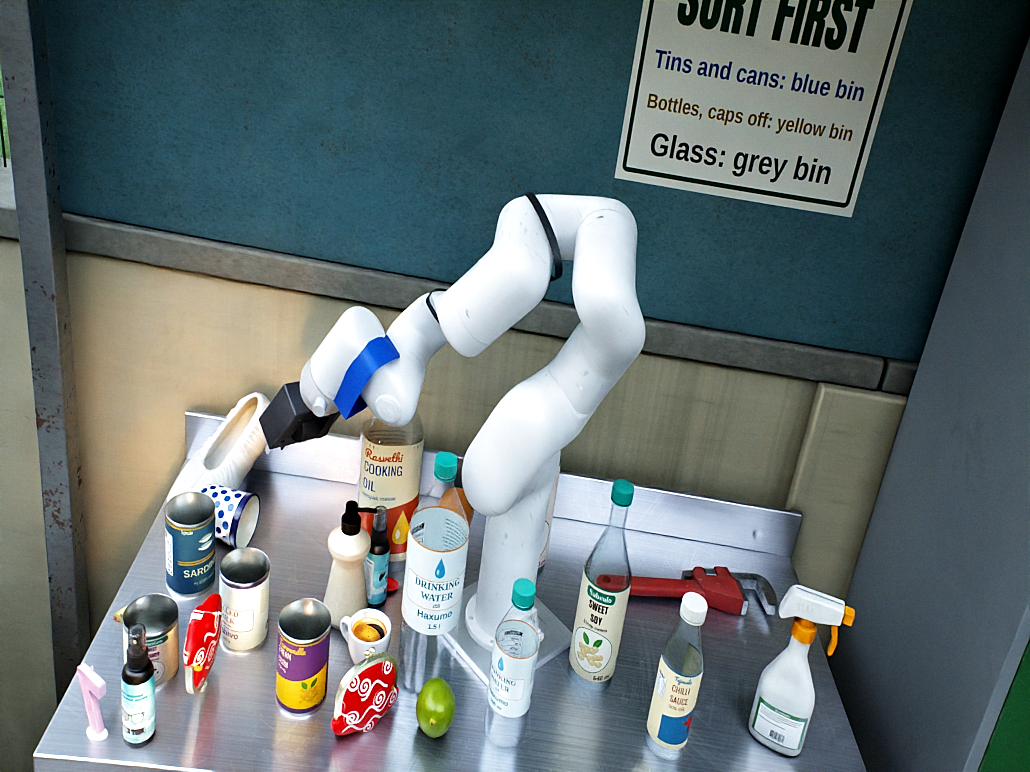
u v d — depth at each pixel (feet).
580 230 4.169
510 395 4.248
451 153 5.290
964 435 5.062
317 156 5.307
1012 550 4.568
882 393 5.778
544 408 4.179
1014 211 4.857
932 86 5.142
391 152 5.292
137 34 5.084
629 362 4.119
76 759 4.185
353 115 5.219
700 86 5.139
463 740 4.546
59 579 6.067
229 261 5.508
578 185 5.350
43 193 5.125
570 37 5.051
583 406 4.324
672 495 5.939
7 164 5.825
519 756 4.529
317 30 5.056
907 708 5.370
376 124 5.235
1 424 5.975
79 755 4.196
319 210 5.425
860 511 6.028
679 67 5.103
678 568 5.821
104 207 5.441
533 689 4.864
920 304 5.606
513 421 4.216
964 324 5.181
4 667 6.688
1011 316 4.773
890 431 5.811
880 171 5.312
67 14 5.057
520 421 4.193
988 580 4.730
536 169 5.318
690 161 5.292
